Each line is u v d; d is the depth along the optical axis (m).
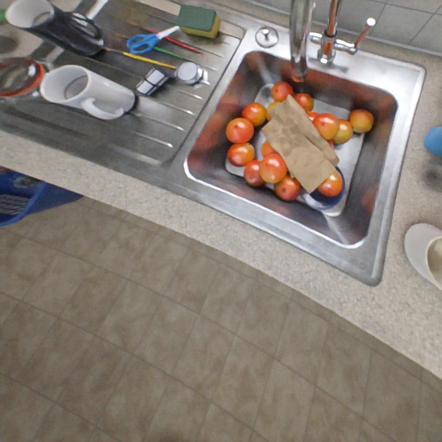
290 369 1.050
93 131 0.472
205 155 0.506
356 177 0.556
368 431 0.995
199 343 1.089
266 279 1.145
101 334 1.120
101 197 0.427
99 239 1.239
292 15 0.174
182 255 1.195
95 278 1.187
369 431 0.995
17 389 1.086
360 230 0.418
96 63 0.523
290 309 1.107
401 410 1.009
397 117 0.453
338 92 0.563
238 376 1.051
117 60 0.525
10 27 0.551
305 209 0.523
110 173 0.440
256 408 1.022
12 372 1.103
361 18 0.476
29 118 0.481
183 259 1.189
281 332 1.085
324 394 1.026
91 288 1.175
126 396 1.055
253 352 1.070
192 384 1.053
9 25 0.552
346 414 1.009
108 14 0.562
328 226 0.462
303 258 0.382
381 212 0.397
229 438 1.004
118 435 1.025
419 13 0.420
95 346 1.109
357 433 0.994
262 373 1.050
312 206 0.543
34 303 1.172
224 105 0.509
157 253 1.204
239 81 0.538
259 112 0.575
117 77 0.511
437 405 1.012
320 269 0.376
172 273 1.173
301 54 0.206
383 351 1.058
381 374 1.038
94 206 1.291
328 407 1.015
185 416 1.027
